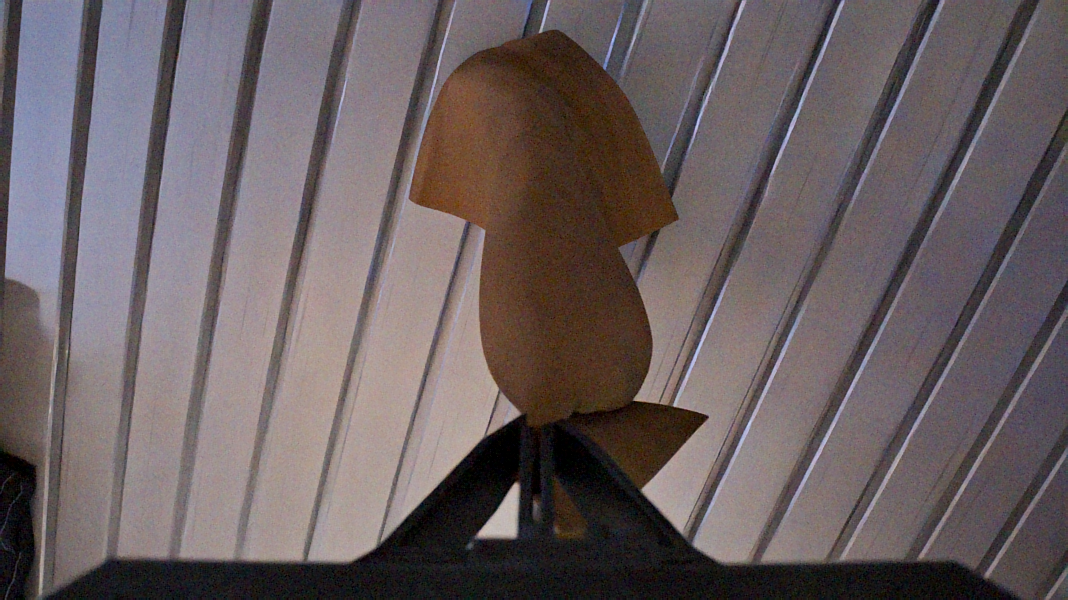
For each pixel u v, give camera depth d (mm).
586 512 134
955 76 308
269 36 325
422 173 331
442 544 120
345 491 400
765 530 401
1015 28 310
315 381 379
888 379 354
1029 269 332
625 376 173
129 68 334
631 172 331
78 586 66
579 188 223
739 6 308
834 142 321
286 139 339
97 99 340
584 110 324
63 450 407
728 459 381
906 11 301
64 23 330
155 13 325
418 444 400
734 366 358
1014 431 358
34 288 375
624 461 180
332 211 349
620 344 174
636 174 331
